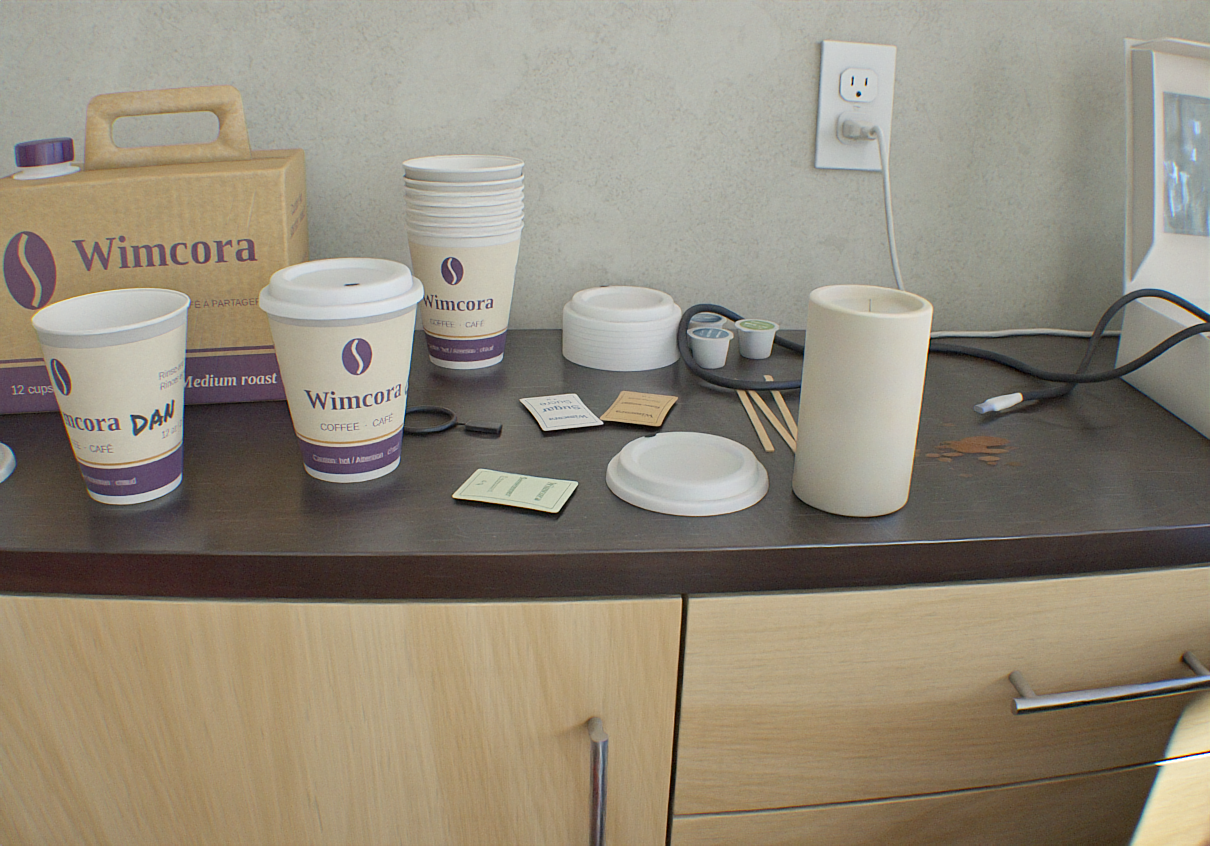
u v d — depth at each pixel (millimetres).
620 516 551
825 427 546
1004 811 615
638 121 865
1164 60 769
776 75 860
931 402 737
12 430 639
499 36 828
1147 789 626
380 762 554
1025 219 926
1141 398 761
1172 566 563
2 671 514
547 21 827
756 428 675
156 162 690
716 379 750
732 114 869
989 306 955
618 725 557
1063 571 548
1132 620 568
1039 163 907
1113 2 854
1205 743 617
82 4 778
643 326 775
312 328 533
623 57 844
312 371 546
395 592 514
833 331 527
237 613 512
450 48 828
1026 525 547
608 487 586
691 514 553
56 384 511
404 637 525
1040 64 872
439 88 840
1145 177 761
